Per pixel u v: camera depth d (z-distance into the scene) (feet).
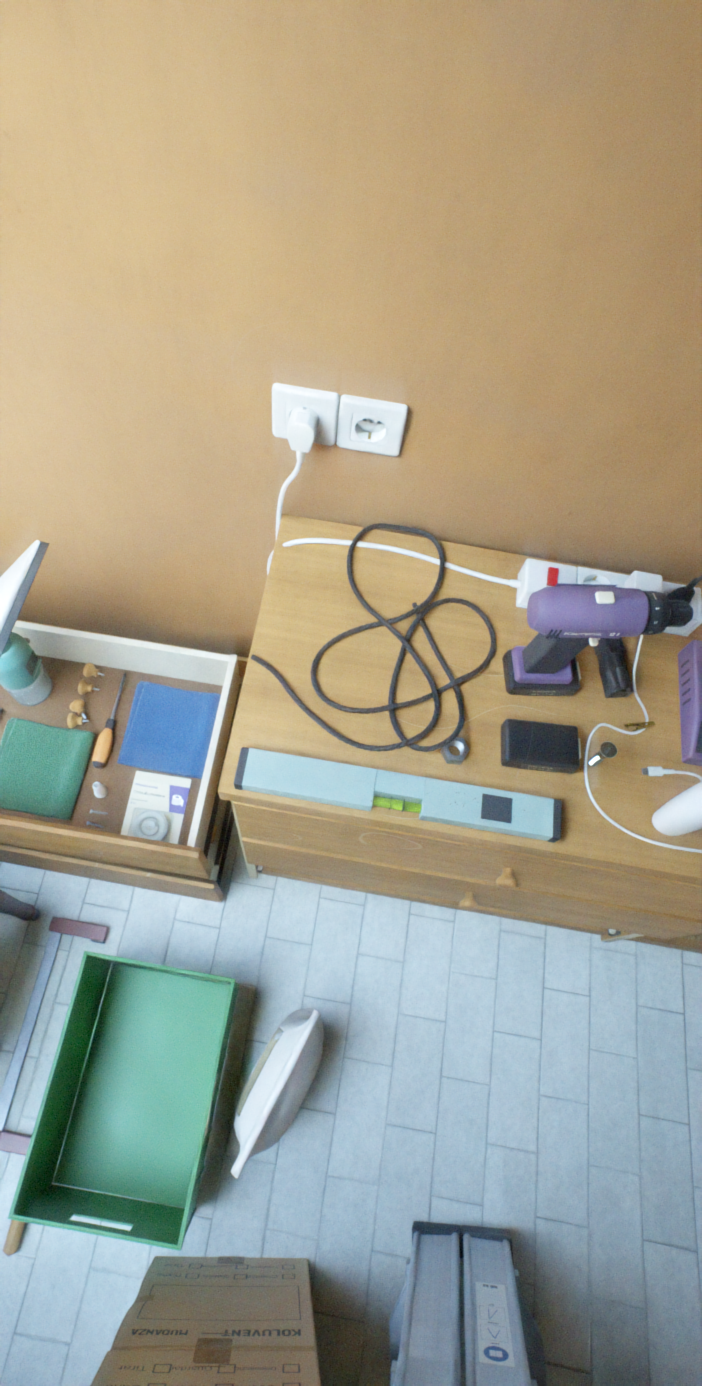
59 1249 4.320
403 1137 4.633
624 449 2.906
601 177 2.041
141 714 4.597
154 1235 3.846
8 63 2.047
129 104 2.079
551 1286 4.372
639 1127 4.726
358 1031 4.866
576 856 2.903
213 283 2.542
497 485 3.216
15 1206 3.806
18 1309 4.208
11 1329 4.174
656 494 3.100
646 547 3.421
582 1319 4.321
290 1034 4.160
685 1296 4.395
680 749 3.107
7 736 4.502
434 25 1.807
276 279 2.487
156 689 4.671
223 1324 3.458
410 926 5.157
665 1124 4.741
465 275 2.361
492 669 3.215
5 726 4.556
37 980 4.856
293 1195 4.480
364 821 2.959
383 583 3.365
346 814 2.921
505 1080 4.793
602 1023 4.963
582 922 4.273
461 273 2.357
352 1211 4.463
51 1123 4.179
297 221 2.293
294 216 2.281
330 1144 4.597
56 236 2.484
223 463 3.392
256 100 2.013
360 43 1.862
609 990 5.051
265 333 2.695
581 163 2.018
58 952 4.968
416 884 4.060
